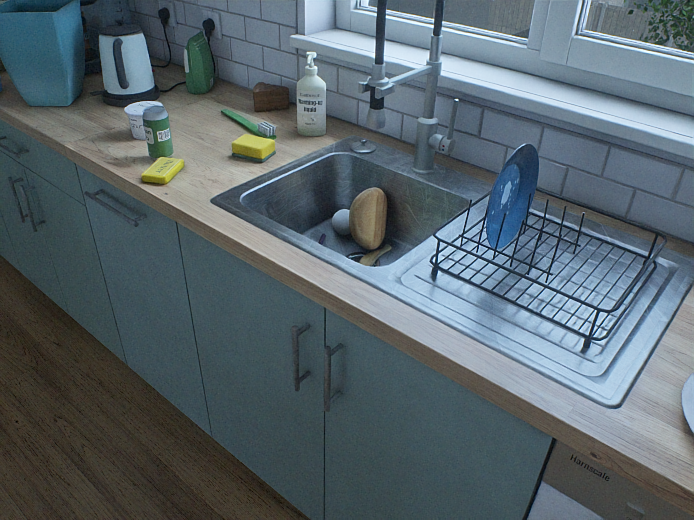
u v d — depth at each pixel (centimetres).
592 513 86.3
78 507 165.6
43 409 194.7
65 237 185.0
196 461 180.0
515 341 93.3
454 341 93.1
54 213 182.4
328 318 109.2
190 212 123.9
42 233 198.8
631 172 120.2
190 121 165.2
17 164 186.4
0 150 192.7
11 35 157.8
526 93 127.3
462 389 93.5
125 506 166.6
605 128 116.9
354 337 106.4
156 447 183.8
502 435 92.0
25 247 219.8
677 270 110.1
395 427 110.2
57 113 169.0
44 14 154.8
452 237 118.9
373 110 117.3
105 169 140.6
